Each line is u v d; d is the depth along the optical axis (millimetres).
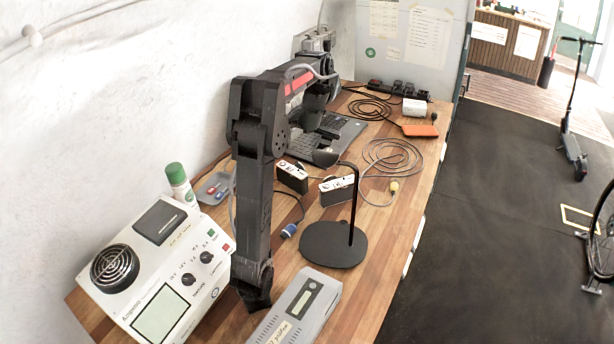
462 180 2114
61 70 449
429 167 938
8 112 362
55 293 595
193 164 1006
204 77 870
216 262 600
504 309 1296
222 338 535
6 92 340
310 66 492
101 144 632
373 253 694
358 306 589
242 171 469
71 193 603
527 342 1123
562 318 1171
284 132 462
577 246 1522
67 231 612
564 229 1651
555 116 2942
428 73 1386
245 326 558
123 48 570
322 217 791
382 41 1408
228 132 454
